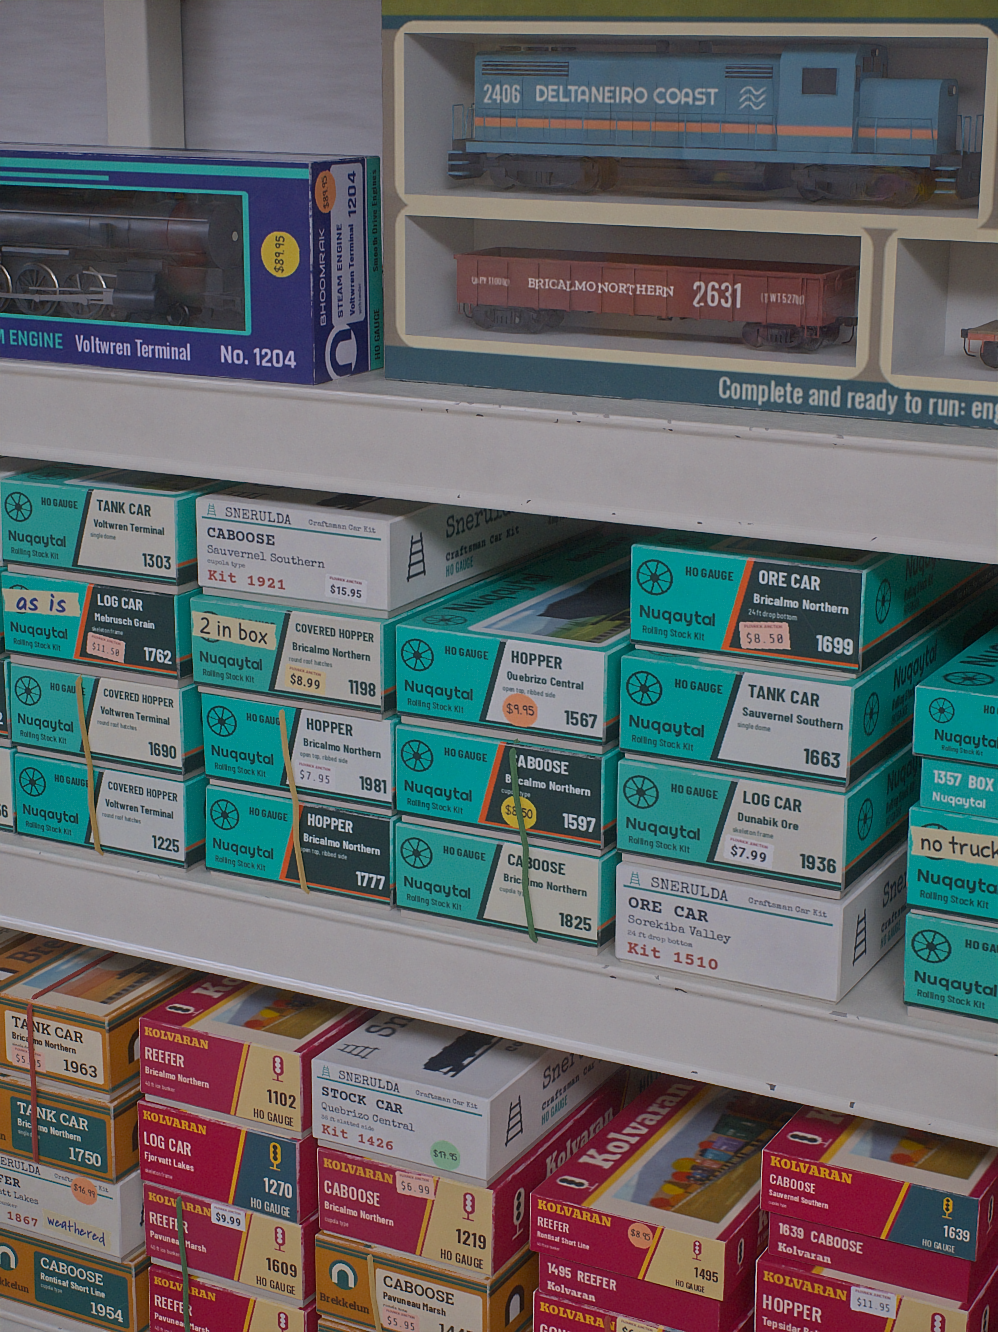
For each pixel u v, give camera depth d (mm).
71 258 923
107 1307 1028
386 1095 929
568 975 873
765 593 816
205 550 914
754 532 796
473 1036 964
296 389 868
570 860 865
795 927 828
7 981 1017
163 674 932
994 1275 859
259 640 907
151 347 901
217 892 939
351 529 882
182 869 954
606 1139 950
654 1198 903
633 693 839
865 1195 844
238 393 881
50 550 942
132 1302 1020
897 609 833
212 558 914
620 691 842
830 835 815
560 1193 906
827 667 811
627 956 862
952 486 762
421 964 903
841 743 806
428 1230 936
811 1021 830
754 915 834
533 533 979
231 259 908
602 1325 908
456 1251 931
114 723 951
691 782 836
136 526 920
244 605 907
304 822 922
